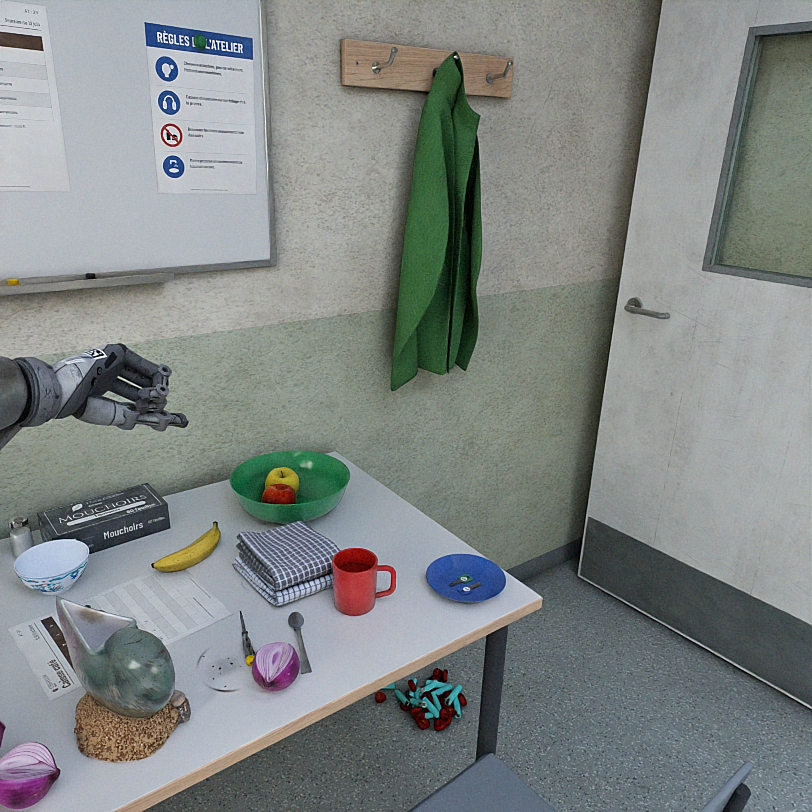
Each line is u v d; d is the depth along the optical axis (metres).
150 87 1.313
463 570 1.342
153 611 1.207
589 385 2.427
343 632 1.171
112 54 1.261
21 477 1.416
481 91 1.742
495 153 1.859
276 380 1.688
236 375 1.621
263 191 1.504
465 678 2.098
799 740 1.927
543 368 2.255
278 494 1.455
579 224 2.137
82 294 1.372
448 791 1.232
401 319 1.708
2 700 1.016
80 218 1.314
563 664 2.167
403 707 1.972
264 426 1.710
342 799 1.710
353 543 1.424
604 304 2.332
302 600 1.247
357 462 1.921
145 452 1.552
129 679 0.870
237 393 1.638
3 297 1.295
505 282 2.032
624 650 2.236
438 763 1.814
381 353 1.849
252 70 1.410
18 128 1.214
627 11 1.973
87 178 1.300
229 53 1.375
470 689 2.058
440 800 1.215
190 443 1.608
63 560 1.297
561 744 1.883
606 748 1.877
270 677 1.017
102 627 0.957
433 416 2.035
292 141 1.522
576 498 2.602
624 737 1.913
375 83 1.568
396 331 1.732
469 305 1.893
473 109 1.773
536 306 2.142
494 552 2.414
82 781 0.896
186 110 1.362
